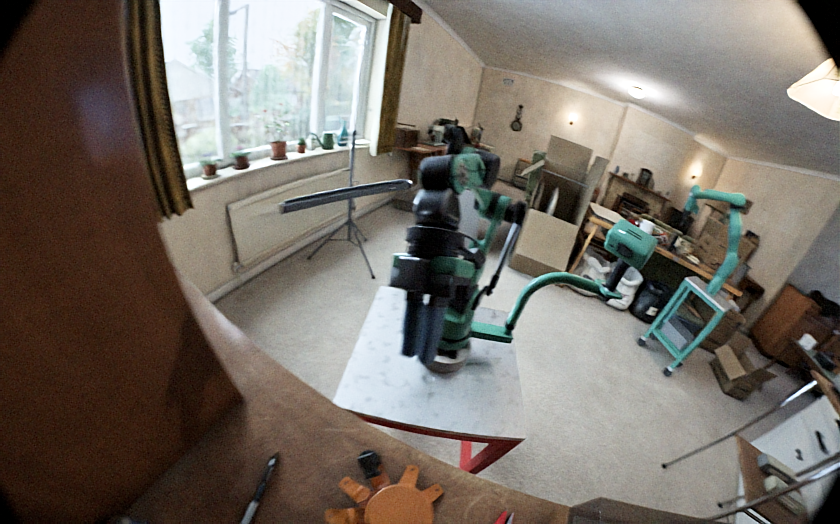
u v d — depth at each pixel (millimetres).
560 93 4069
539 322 1780
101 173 118
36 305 87
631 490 775
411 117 2906
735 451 803
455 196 248
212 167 1116
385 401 545
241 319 1400
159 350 216
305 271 1887
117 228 146
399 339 703
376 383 580
